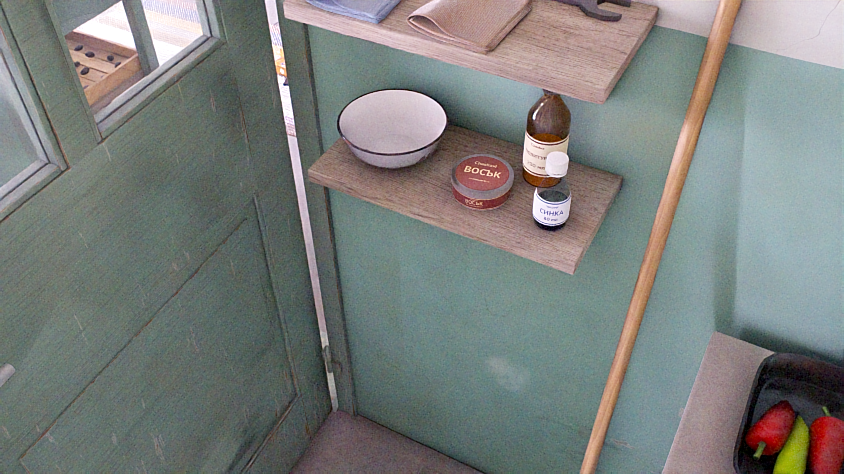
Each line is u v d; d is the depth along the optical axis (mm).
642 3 981
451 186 1154
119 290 1148
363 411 2030
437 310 1599
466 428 1836
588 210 1113
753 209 1095
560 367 1523
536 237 1077
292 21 1272
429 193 1144
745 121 1018
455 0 963
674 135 1081
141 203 1134
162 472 1408
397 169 1184
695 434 1085
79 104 975
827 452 1016
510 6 965
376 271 1615
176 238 1233
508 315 1500
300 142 1454
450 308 1574
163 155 1146
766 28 931
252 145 1345
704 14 956
